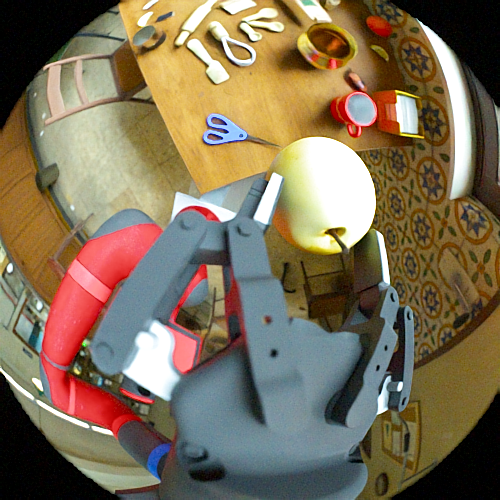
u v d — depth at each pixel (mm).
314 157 80
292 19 133
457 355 201
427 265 441
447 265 313
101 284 224
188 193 1240
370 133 331
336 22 111
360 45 152
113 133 853
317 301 1342
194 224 53
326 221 82
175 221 53
